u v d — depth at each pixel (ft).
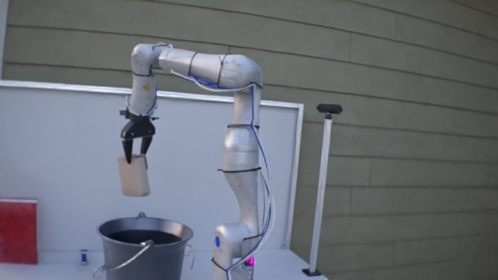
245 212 3.586
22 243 4.795
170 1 5.808
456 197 7.871
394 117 7.179
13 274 4.483
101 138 5.508
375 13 6.870
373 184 7.173
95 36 5.563
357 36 6.806
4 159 5.101
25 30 5.254
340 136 6.884
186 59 3.693
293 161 6.452
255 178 3.526
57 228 5.422
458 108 7.665
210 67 3.540
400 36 7.054
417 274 7.765
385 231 7.379
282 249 6.509
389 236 7.416
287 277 5.399
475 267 8.309
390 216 7.394
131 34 5.717
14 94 5.065
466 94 7.689
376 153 7.127
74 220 5.490
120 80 5.733
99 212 5.595
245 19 6.193
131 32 5.691
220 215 6.179
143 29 5.740
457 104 7.620
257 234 3.519
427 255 7.782
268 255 6.202
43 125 5.234
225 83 3.477
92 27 5.519
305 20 6.470
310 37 6.539
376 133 7.105
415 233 7.611
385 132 7.164
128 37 5.706
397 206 7.400
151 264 4.048
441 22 7.316
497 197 8.289
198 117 5.918
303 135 6.672
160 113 5.736
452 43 7.454
